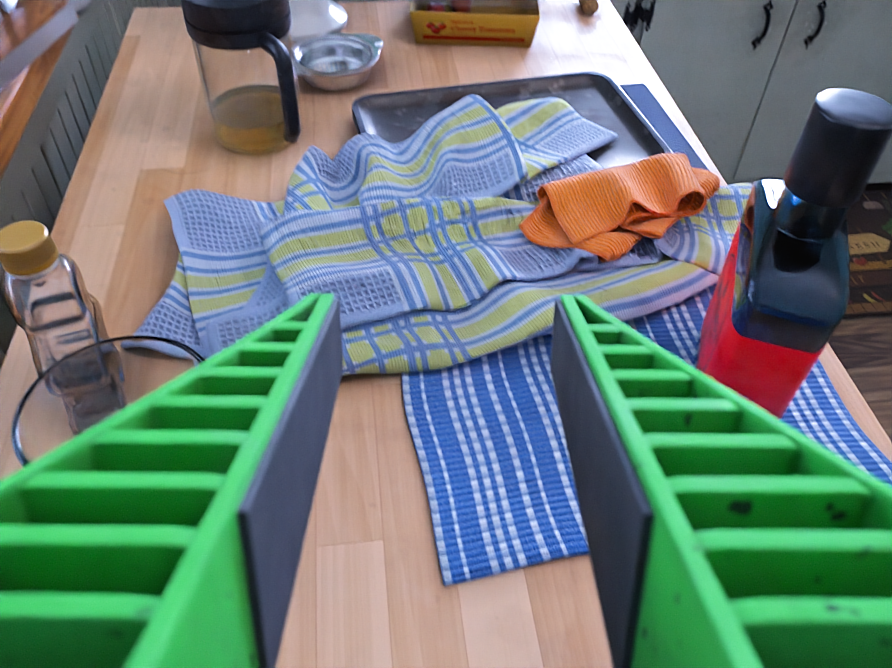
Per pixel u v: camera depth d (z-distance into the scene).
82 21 1.049
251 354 0.106
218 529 0.066
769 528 0.075
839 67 1.935
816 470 0.080
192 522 0.075
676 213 0.644
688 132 0.816
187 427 0.091
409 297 0.578
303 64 0.879
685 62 1.870
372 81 0.872
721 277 0.543
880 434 0.543
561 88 0.836
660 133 0.807
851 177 0.407
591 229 0.632
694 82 1.914
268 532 0.079
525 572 0.463
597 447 0.093
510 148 0.683
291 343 0.108
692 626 0.060
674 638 0.064
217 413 0.090
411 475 0.508
